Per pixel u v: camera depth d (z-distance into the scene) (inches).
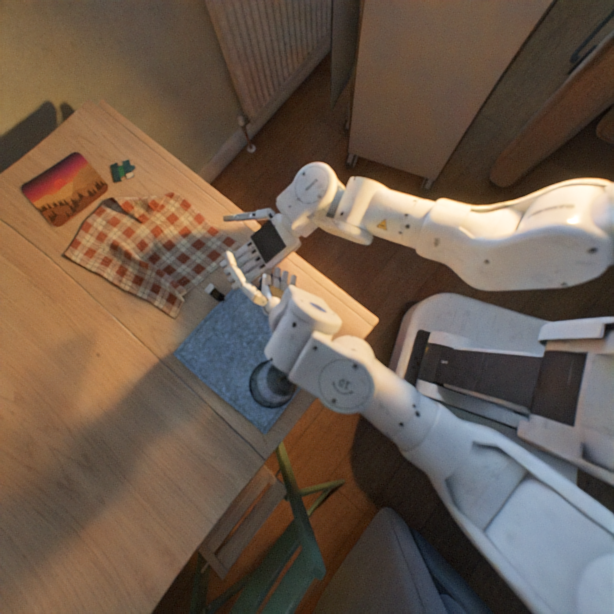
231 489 26.35
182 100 48.08
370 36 38.19
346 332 27.97
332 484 46.76
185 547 25.89
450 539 50.88
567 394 20.98
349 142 56.58
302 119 65.34
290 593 26.51
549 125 43.71
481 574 50.10
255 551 52.33
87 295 30.10
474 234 18.10
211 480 26.57
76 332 29.55
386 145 53.74
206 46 45.98
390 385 16.75
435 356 37.13
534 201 18.10
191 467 26.85
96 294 30.15
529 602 14.39
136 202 30.88
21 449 28.09
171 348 28.78
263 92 56.45
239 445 26.88
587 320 20.43
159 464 27.07
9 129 36.09
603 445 17.75
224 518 37.25
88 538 26.56
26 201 32.24
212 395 27.82
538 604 14.25
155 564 25.88
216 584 52.03
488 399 27.92
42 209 31.90
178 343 28.82
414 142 50.65
